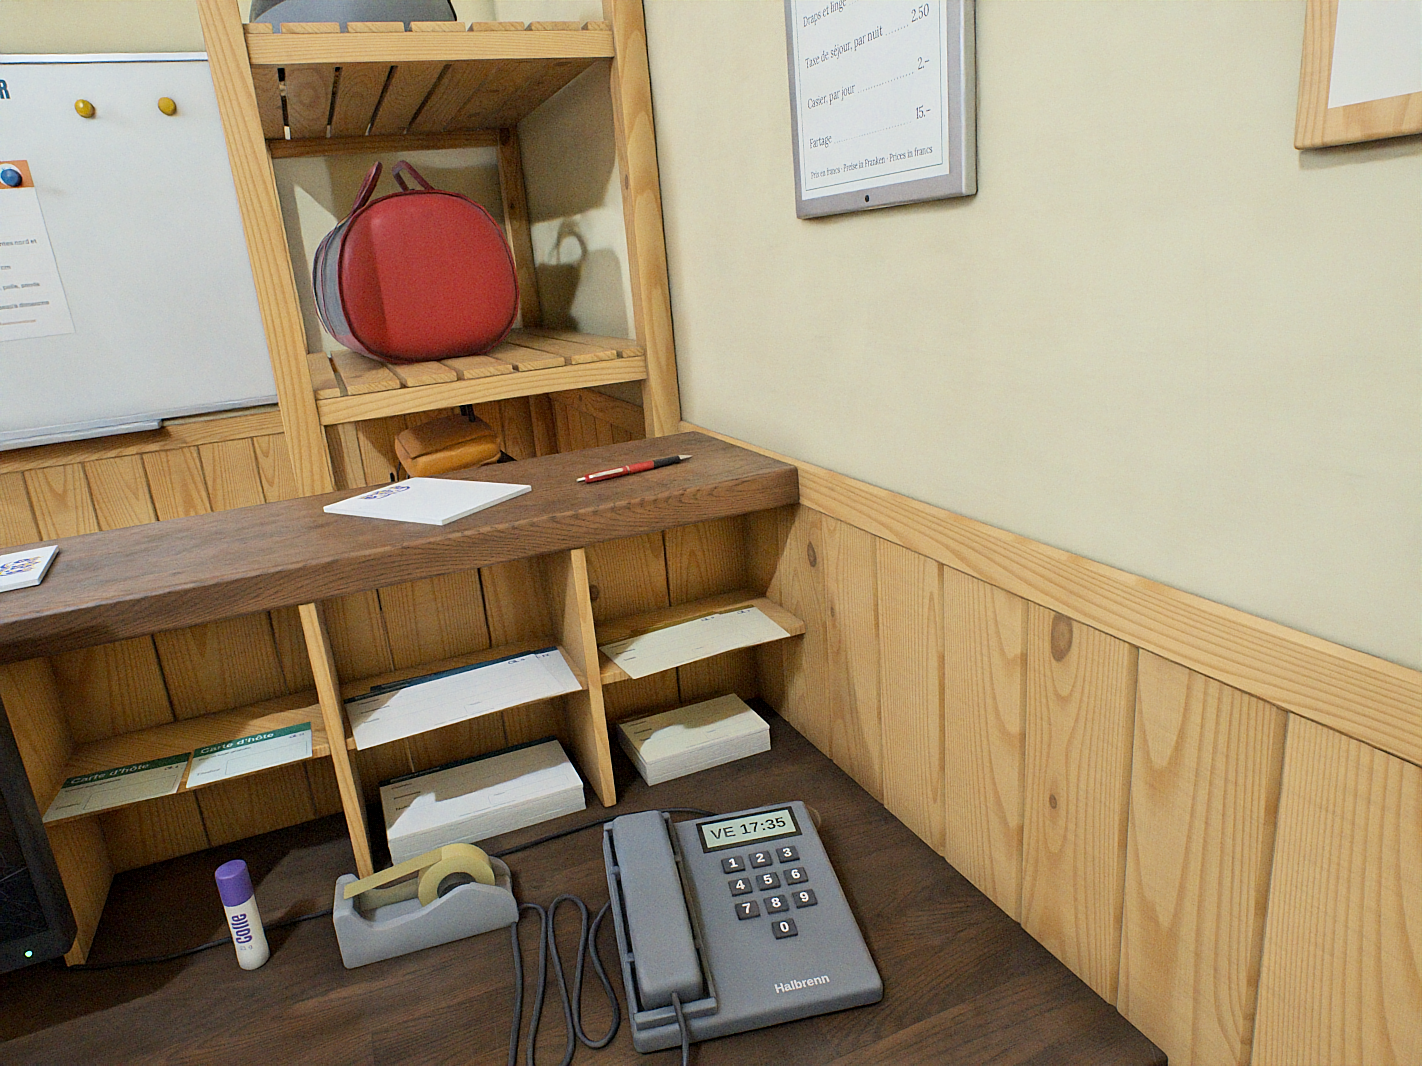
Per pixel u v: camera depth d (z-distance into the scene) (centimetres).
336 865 90.4
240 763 81.4
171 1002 74.4
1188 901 57.0
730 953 69.8
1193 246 48.8
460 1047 67.4
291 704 92.5
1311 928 49.3
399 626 97.9
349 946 75.5
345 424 185.3
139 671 89.2
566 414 182.7
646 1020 64.2
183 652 90.3
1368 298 41.2
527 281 185.4
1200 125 47.1
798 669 104.3
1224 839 53.6
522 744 104.5
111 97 157.7
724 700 110.3
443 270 126.9
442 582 98.6
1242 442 48.3
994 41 59.3
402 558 81.5
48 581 79.6
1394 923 45.0
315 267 150.9
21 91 153.0
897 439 78.3
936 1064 62.2
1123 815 61.2
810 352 89.3
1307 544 46.0
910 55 65.4
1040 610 65.0
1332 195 41.8
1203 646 52.1
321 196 174.6
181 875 91.0
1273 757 49.7
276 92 125.8
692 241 110.5
